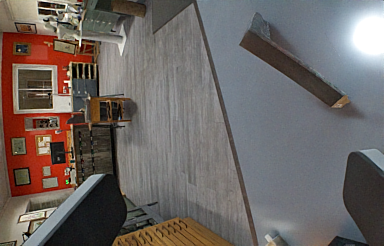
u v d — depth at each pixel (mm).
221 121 1781
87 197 59
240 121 481
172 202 2622
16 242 3021
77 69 5741
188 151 2235
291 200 384
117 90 4382
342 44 293
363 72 273
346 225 301
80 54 6032
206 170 1996
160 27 2590
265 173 431
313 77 252
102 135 4667
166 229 1913
